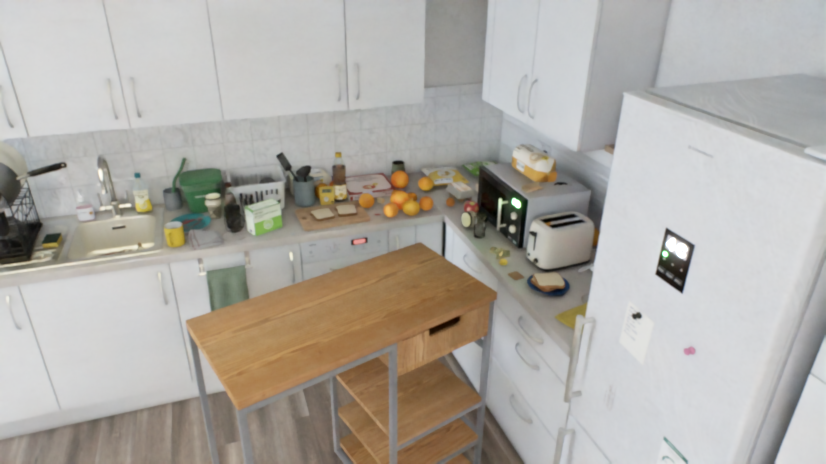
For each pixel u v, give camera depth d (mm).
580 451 2057
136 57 2558
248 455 1863
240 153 3198
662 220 1512
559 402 2267
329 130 3302
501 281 2547
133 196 3116
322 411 3081
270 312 2163
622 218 1659
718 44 2072
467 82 3452
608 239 1733
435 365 2680
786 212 1183
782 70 1863
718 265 1363
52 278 2568
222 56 2666
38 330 2669
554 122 2525
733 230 1309
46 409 2850
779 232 1204
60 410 2954
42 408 2841
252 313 2157
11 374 2718
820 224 1139
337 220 2972
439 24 3250
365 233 2993
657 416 1643
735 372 1363
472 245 2787
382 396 2503
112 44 2523
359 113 3314
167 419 3033
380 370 2649
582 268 2582
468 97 3487
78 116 2586
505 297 2578
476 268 2832
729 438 1410
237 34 2646
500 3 2815
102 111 2607
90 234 2994
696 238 1413
